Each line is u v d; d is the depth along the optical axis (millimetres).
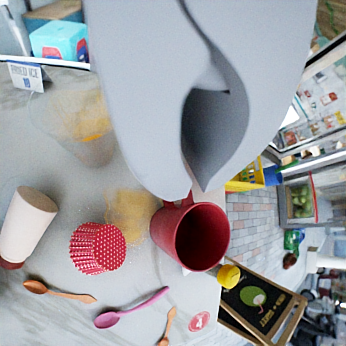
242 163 63
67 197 155
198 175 90
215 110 57
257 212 1477
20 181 123
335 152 1116
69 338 82
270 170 1039
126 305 143
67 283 118
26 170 131
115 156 203
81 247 103
